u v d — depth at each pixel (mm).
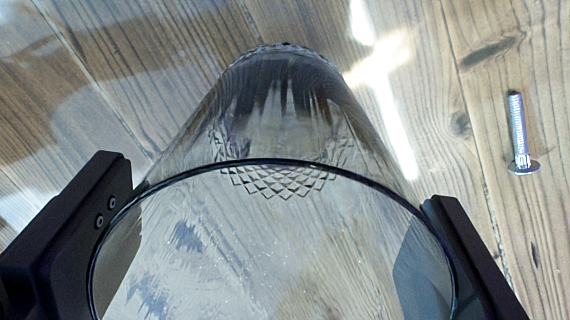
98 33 172
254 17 168
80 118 192
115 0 165
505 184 208
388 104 186
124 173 93
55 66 179
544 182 207
